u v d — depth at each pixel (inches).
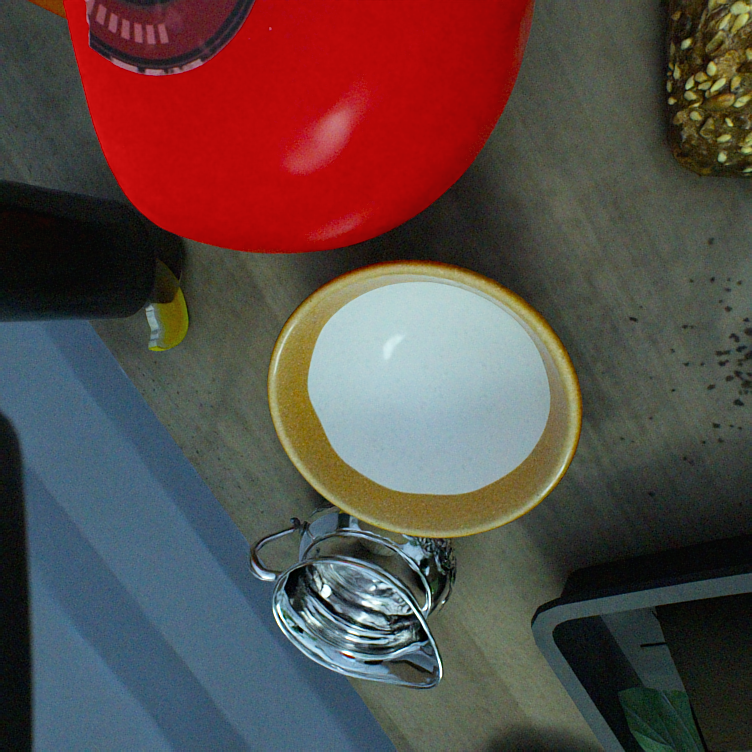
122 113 4.39
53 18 9.16
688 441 8.27
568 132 7.20
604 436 8.71
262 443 11.37
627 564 9.04
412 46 3.76
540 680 11.30
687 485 8.55
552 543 9.86
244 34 3.81
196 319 10.67
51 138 10.14
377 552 8.55
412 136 4.32
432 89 4.05
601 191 7.34
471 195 7.95
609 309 7.91
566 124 7.17
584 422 8.73
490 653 11.50
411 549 8.78
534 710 11.71
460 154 5.13
